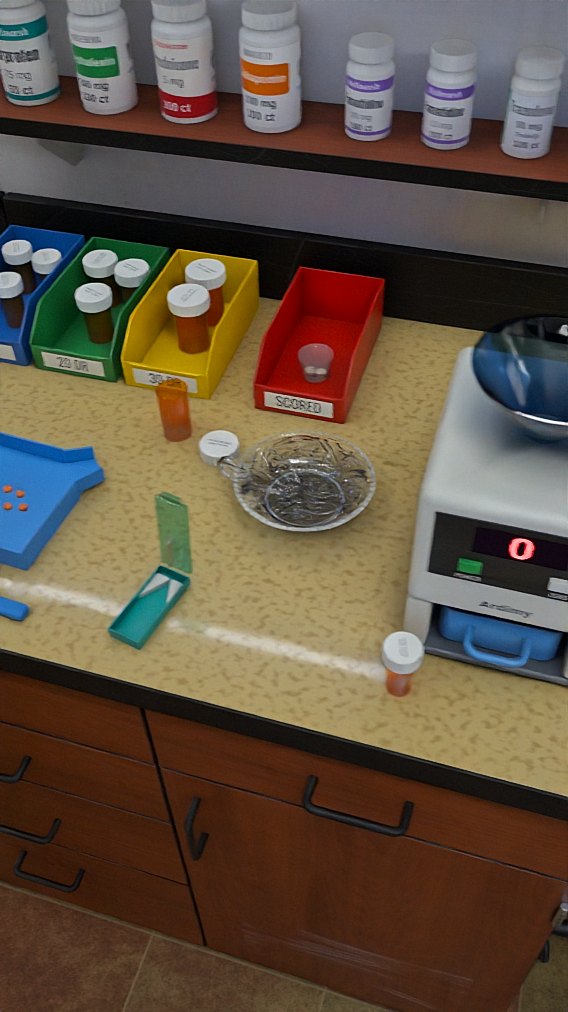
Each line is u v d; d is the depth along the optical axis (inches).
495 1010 48.47
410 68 39.31
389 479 39.72
